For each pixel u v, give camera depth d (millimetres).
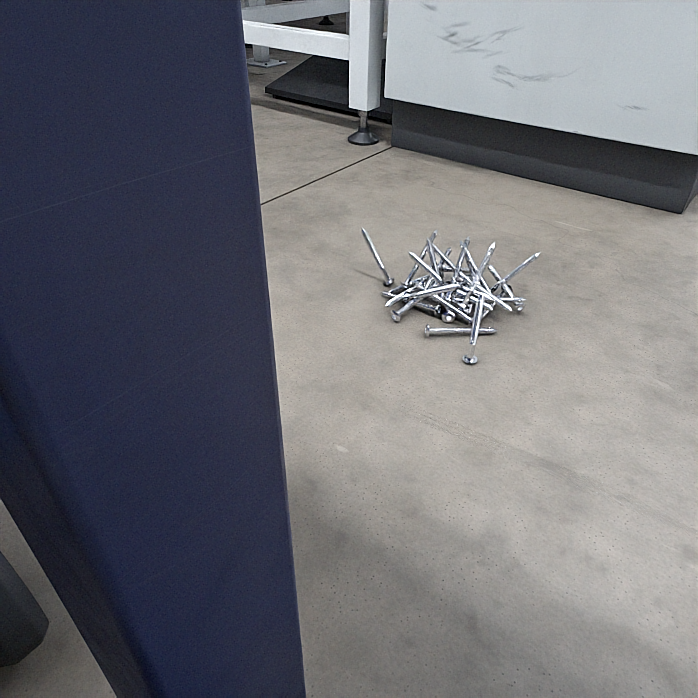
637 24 821
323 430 532
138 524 93
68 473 77
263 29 1251
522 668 364
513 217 924
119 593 96
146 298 76
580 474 491
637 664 367
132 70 63
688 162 890
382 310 699
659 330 667
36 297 64
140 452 87
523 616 391
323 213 934
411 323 676
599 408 559
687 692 355
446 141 1129
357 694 351
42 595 402
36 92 56
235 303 91
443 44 1009
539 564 422
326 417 546
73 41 57
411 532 443
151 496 93
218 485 107
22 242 60
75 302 68
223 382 96
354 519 452
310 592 403
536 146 1023
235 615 133
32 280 63
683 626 387
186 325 84
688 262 801
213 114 73
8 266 60
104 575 92
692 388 584
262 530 128
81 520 83
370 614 391
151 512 94
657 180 928
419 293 674
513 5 909
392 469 494
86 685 355
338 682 356
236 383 99
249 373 101
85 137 61
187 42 67
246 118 78
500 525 449
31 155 58
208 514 108
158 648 112
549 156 1017
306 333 658
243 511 118
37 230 61
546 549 432
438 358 622
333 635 379
